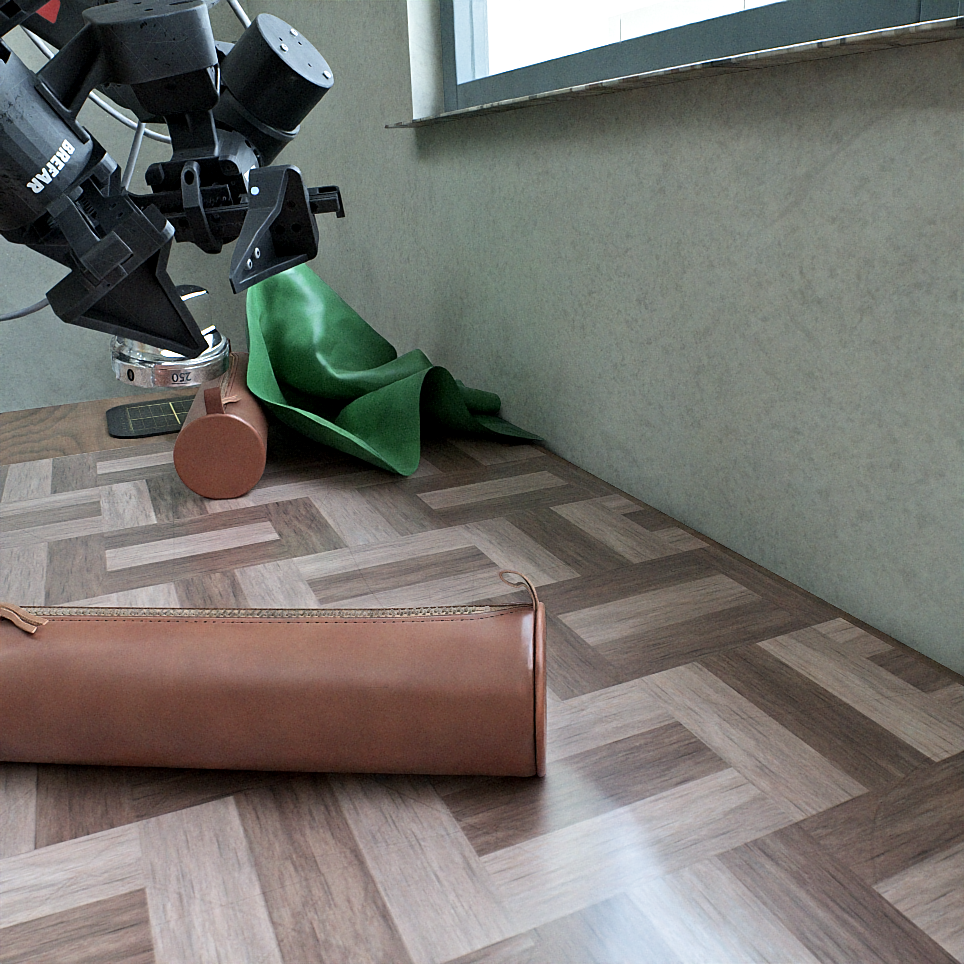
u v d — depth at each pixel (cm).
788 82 41.2
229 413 58.4
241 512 57.3
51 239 38.2
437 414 69.7
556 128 61.4
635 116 52.8
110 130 142.3
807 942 23.8
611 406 61.1
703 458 52.6
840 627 40.3
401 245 94.8
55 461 69.6
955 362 35.7
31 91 35.3
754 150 44.2
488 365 79.1
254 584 46.9
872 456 40.6
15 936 24.8
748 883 26.0
